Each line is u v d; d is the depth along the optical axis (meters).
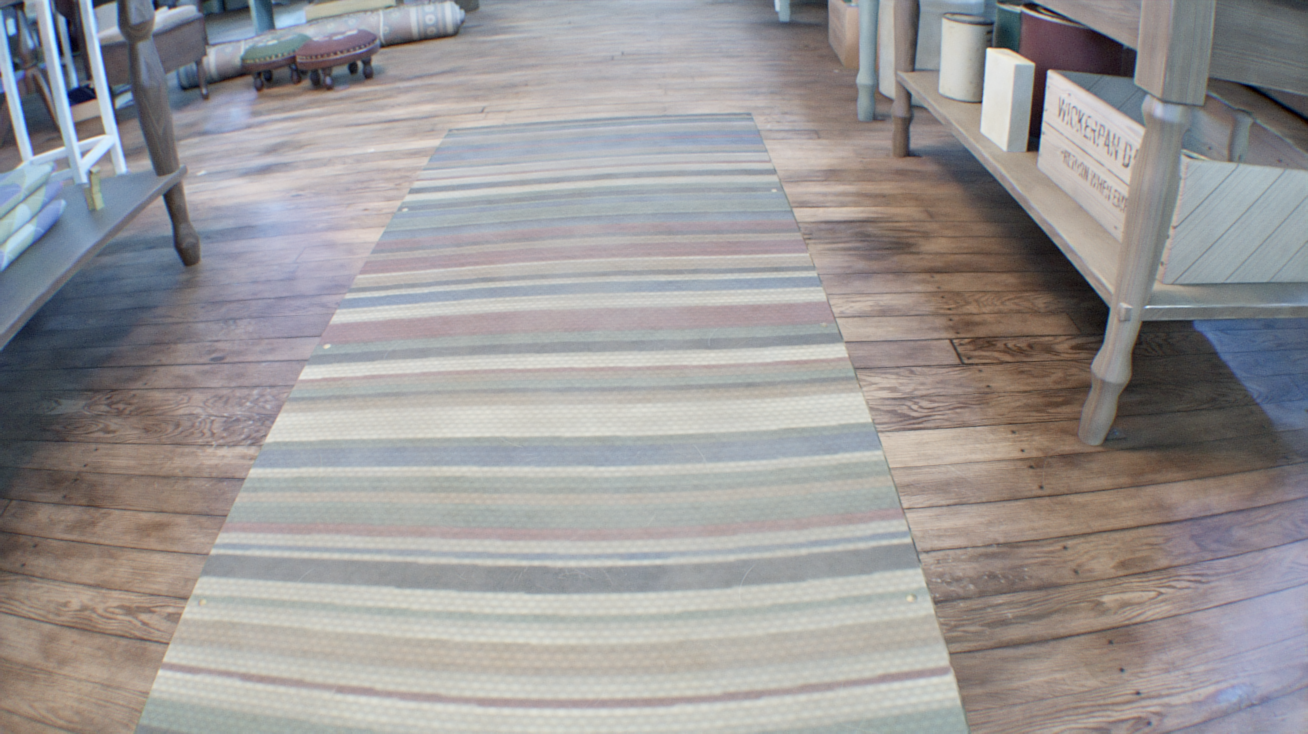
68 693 0.657
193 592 0.786
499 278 1.344
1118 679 0.637
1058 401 1.000
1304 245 0.814
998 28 1.439
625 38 2.922
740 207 1.535
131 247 1.619
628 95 2.239
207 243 1.586
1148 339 1.109
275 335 1.244
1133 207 0.760
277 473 0.954
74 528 0.870
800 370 1.085
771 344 1.141
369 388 1.099
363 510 0.897
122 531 0.869
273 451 0.990
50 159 1.735
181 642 0.726
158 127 1.330
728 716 0.660
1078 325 1.151
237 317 1.303
